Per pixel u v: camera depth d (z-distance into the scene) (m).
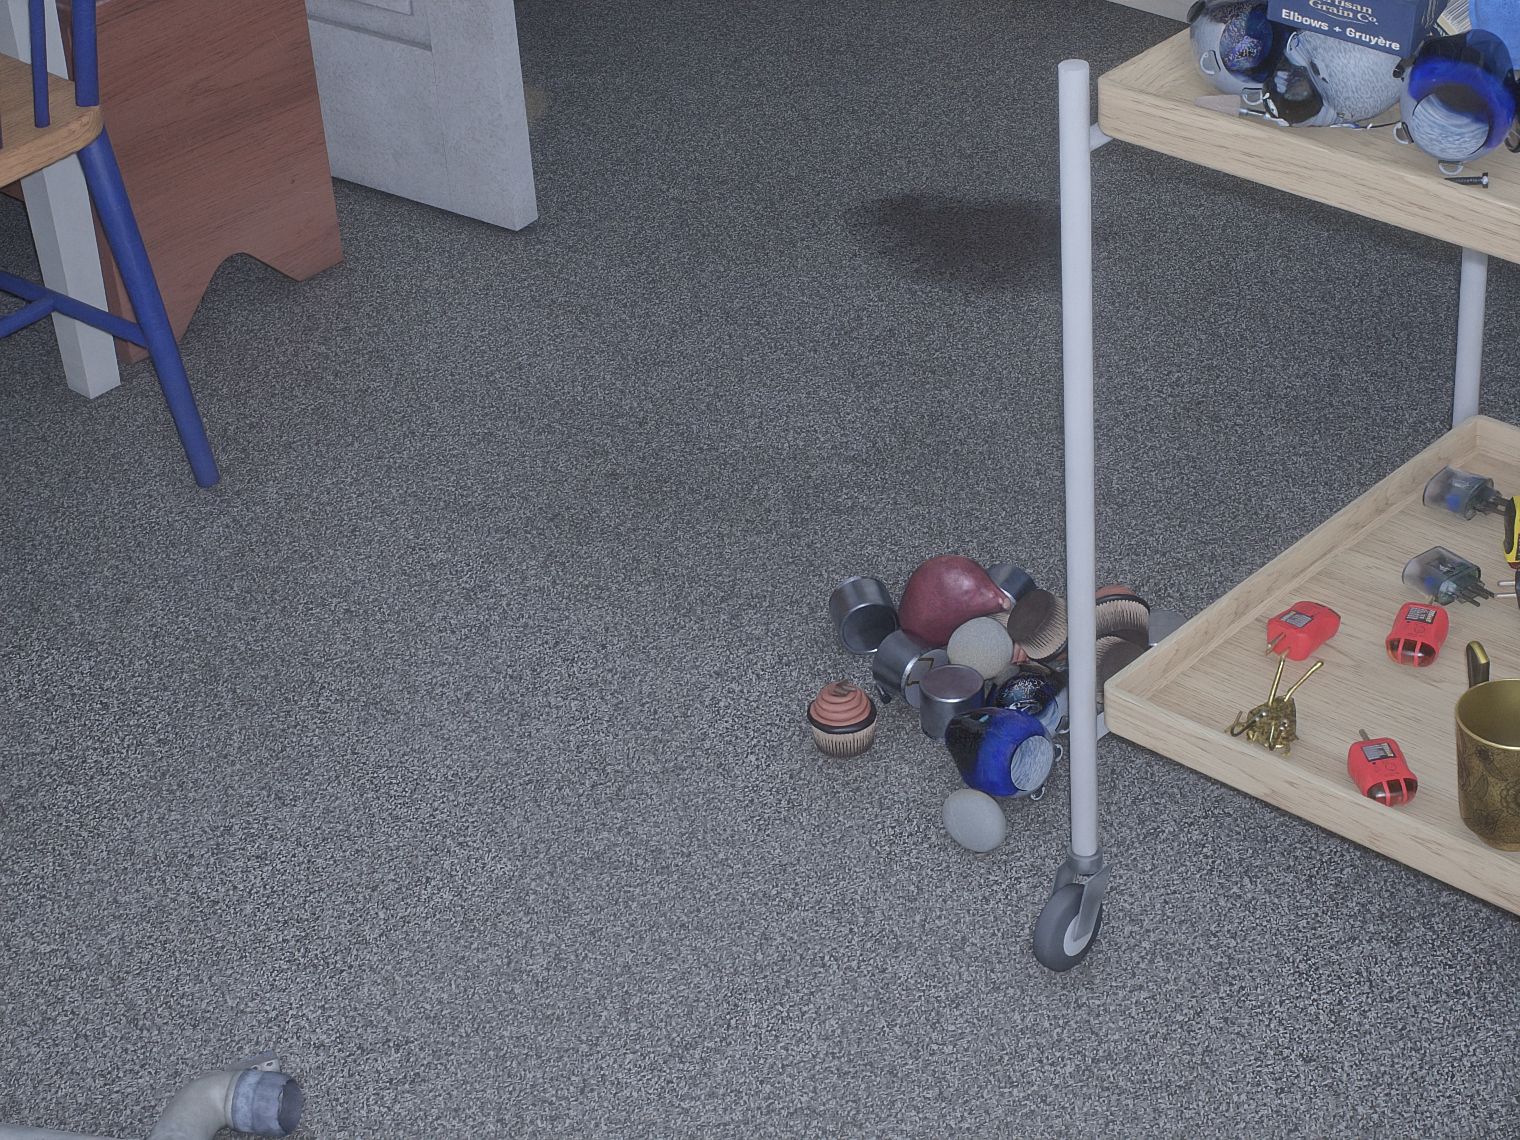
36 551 3.357
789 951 2.726
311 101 3.755
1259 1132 2.502
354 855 2.880
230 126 3.678
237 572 3.296
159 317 3.333
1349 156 2.144
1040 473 3.355
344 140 4.013
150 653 3.180
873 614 3.068
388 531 3.344
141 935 2.803
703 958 2.726
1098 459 3.370
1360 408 3.423
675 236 3.873
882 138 4.066
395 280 3.825
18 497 3.454
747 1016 2.659
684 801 2.915
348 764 2.998
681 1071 2.607
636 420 3.505
